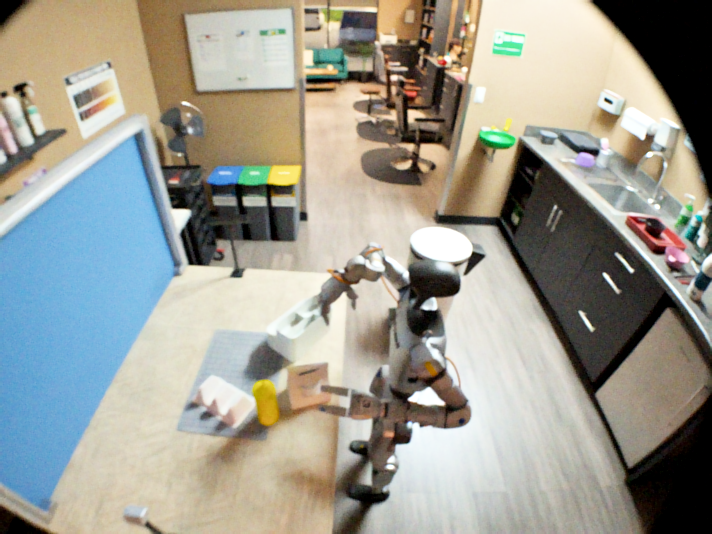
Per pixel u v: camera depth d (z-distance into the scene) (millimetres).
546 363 2272
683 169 1817
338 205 3856
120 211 1257
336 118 6199
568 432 1910
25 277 864
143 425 1148
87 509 947
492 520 1604
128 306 1355
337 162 4721
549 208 2537
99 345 1193
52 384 979
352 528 1612
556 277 2453
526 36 2372
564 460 1793
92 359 1158
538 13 2244
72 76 1843
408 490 1733
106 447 1089
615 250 1866
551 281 2514
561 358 2297
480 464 1811
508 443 1887
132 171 1305
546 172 2562
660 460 1443
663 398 1499
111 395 1232
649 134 2016
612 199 2283
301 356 1341
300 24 2470
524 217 2907
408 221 3591
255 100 2871
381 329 2527
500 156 3039
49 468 964
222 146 3156
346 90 7832
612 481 1680
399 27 7858
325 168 4582
